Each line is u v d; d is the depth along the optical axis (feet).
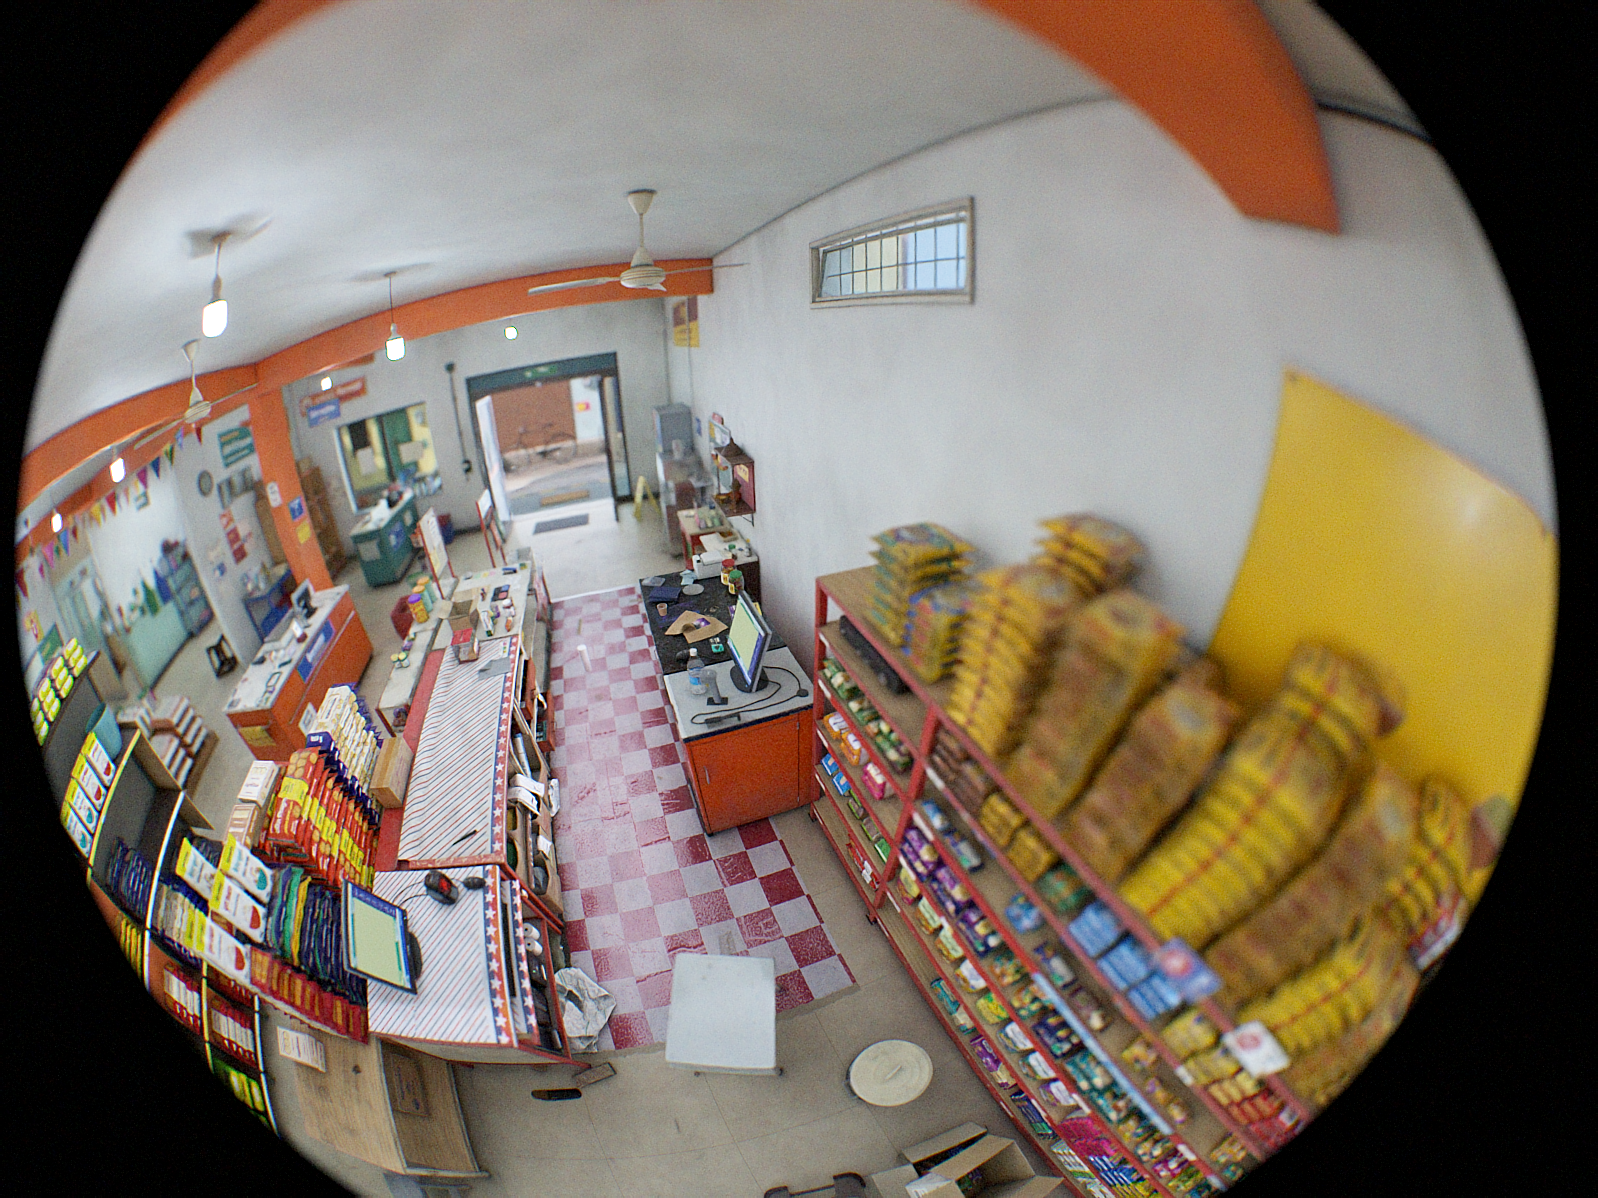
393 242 4.423
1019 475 4.244
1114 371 2.979
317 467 16.466
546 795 8.309
